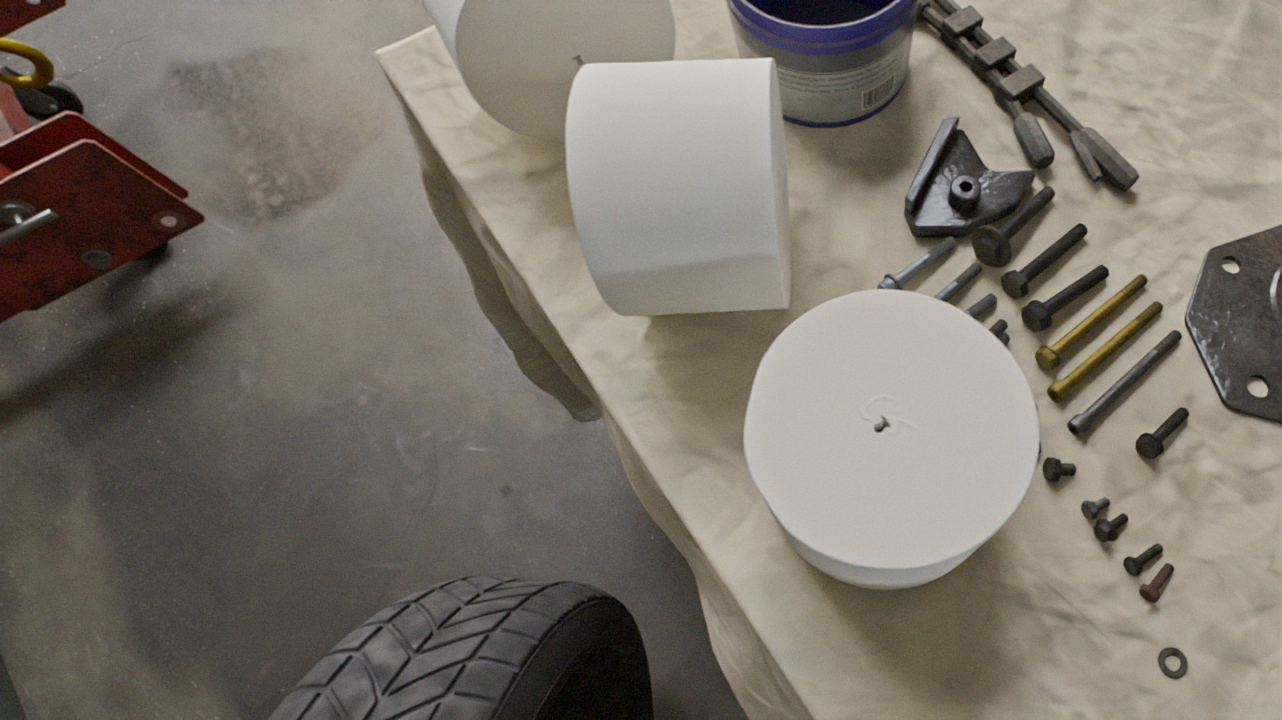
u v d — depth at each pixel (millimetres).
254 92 1478
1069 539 387
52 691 1097
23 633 1125
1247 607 375
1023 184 449
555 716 1032
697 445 404
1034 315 414
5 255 1084
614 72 334
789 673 361
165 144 1433
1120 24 509
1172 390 416
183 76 1490
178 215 1187
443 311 1310
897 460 301
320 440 1228
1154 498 394
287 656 1111
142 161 1160
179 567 1157
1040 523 390
